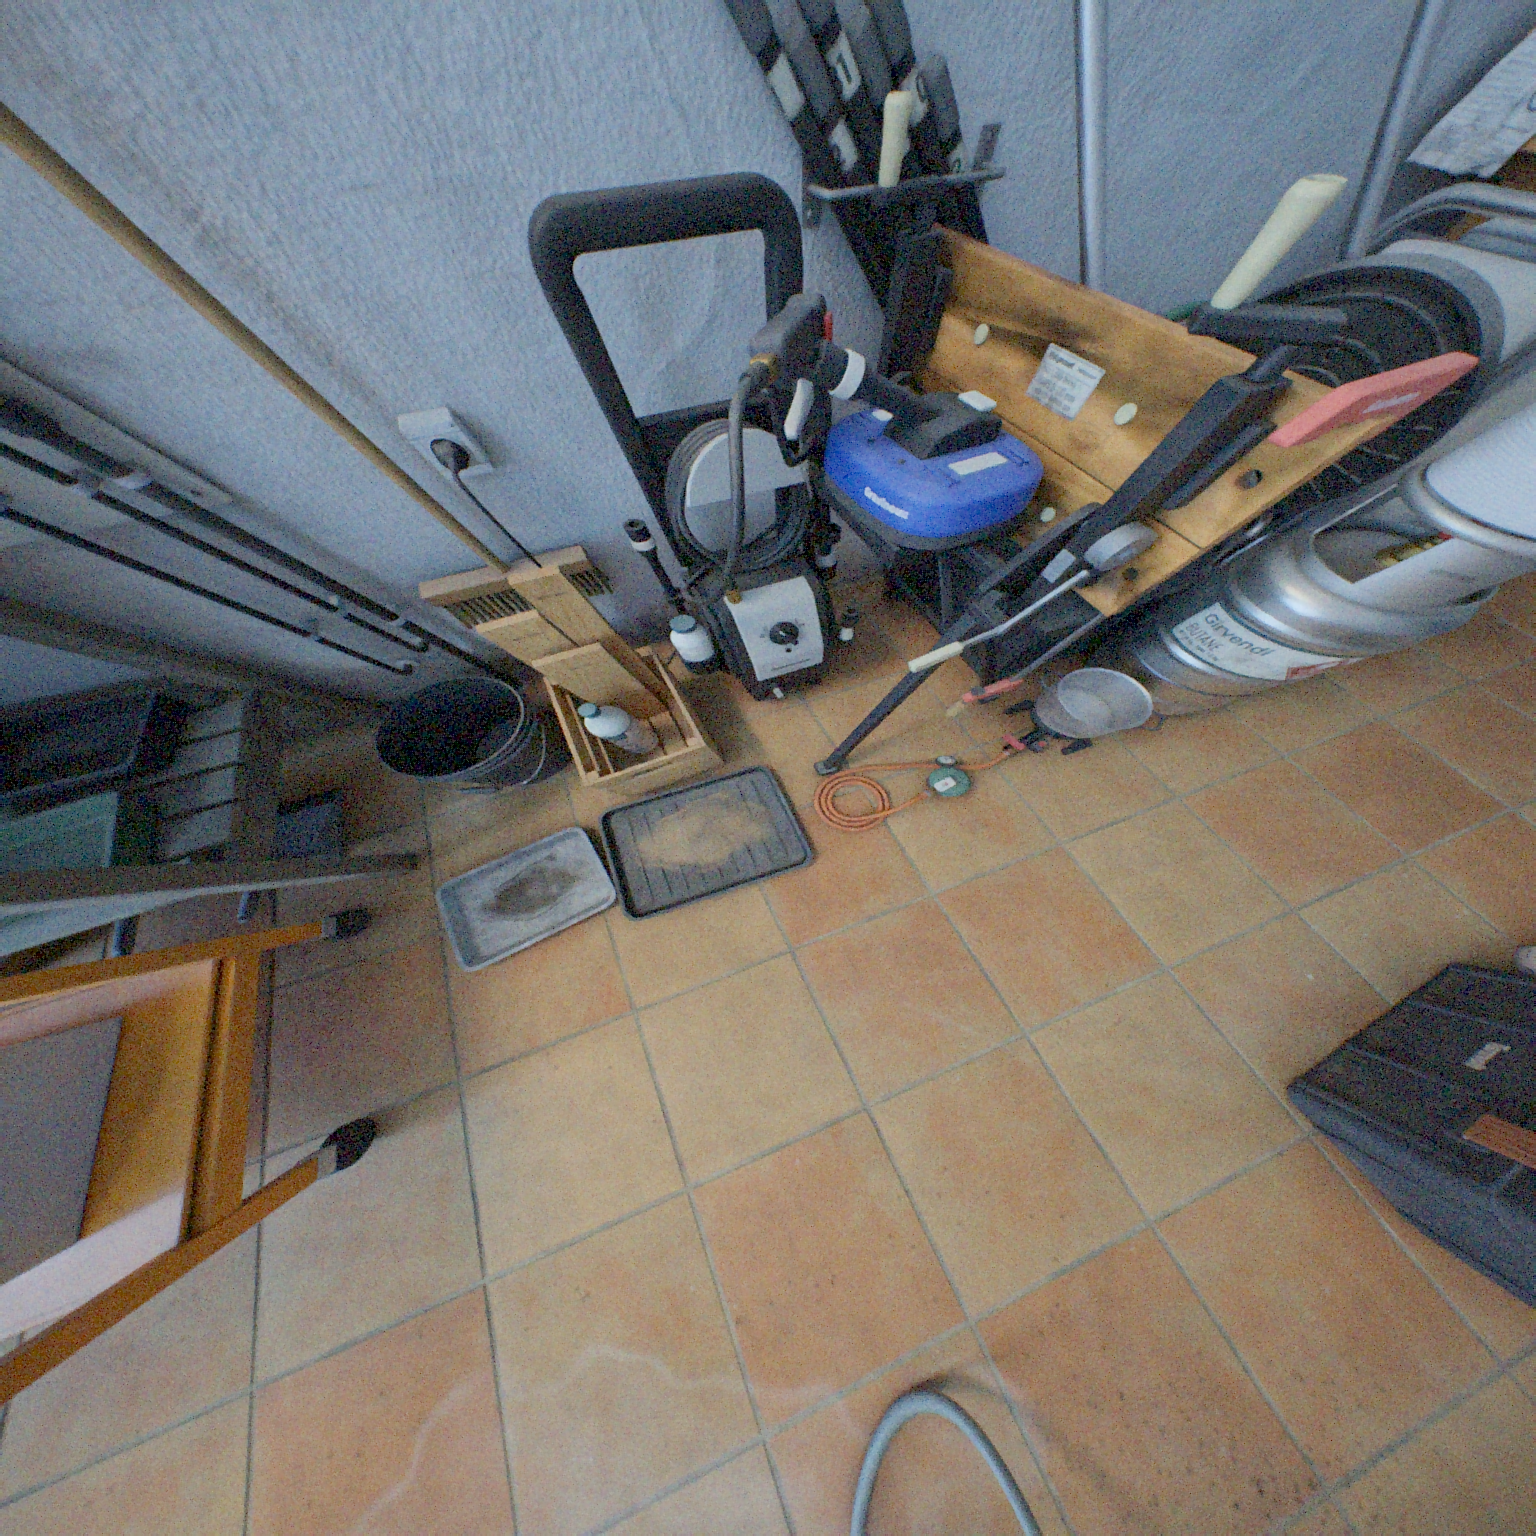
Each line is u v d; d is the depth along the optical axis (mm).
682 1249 596
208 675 687
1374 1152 560
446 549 683
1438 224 729
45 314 357
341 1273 591
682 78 352
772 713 1008
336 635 772
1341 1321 552
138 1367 555
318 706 847
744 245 459
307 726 993
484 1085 687
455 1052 710
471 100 330
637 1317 567
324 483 540
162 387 418
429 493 594
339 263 382
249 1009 596
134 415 430
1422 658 1044
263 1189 538
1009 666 970
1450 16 478
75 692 704
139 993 579
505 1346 557
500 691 875
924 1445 514
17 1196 449
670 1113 666
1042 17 384
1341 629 572
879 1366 543
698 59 346
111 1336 568
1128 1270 578
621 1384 541
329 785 944
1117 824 866
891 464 416
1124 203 544
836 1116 660
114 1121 515
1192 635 726
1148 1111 655
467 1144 654
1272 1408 522
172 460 472
